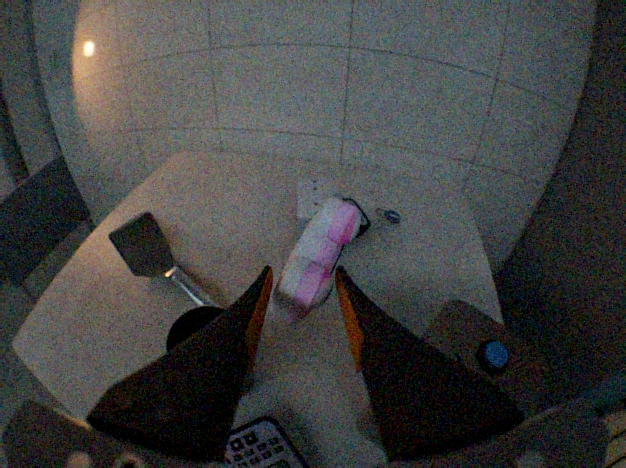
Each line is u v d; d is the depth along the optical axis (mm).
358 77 479
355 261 393
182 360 64
